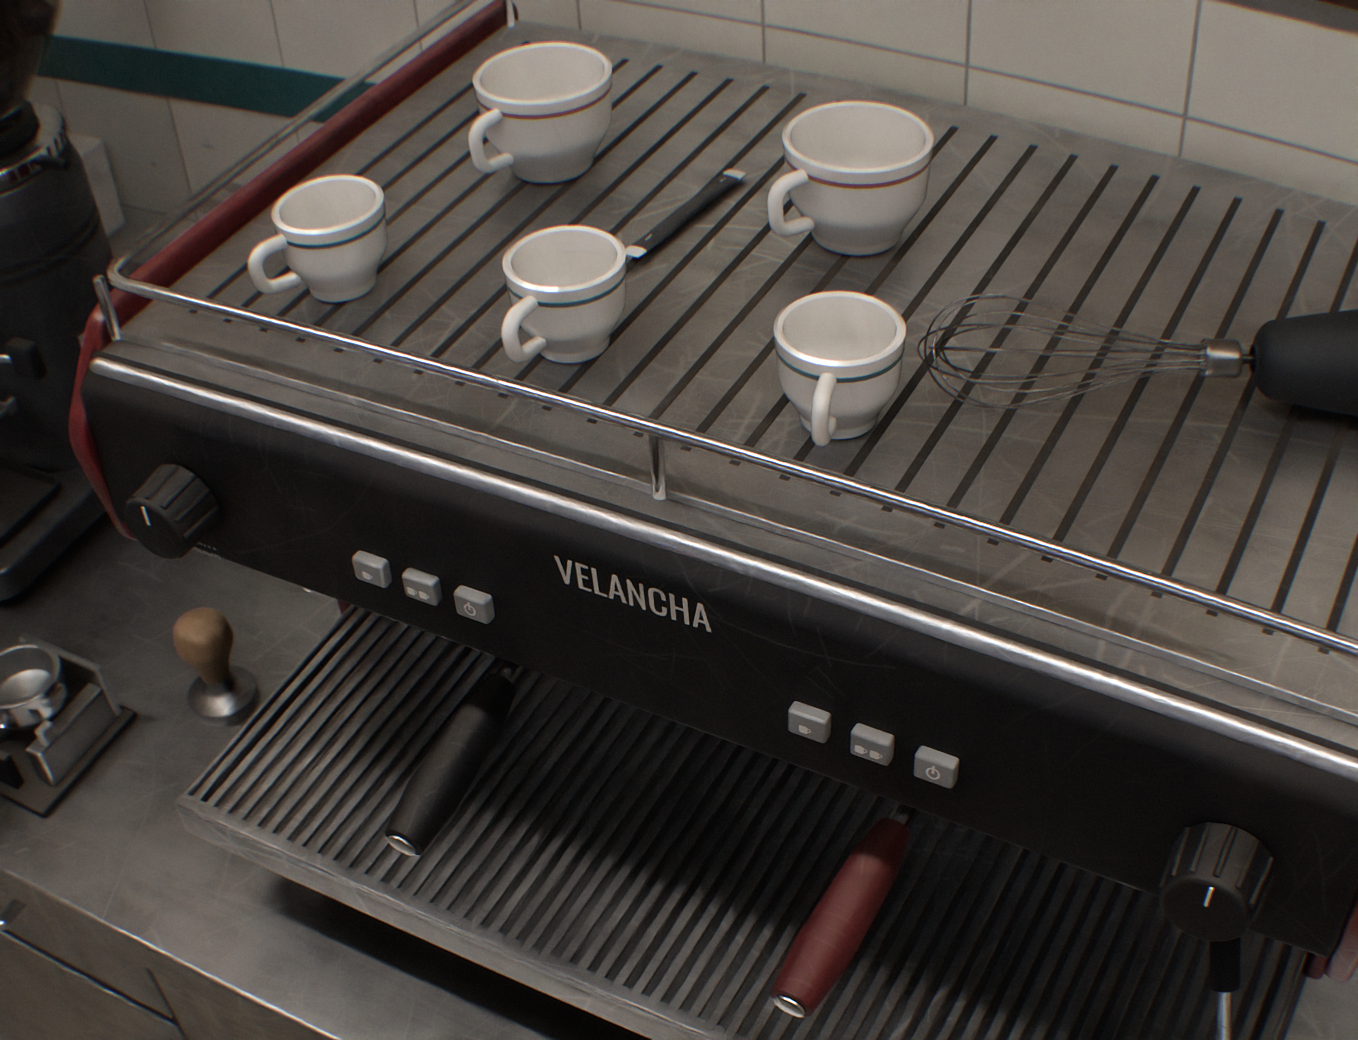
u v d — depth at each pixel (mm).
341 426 864
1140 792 741
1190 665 722
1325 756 690
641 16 1181
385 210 909
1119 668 724
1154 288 904
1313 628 667
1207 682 719
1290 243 932
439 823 953
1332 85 966
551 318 844
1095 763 743
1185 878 713
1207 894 710
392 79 1089
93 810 1288
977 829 810
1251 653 720
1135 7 996
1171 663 727
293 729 1176
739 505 798
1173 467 803
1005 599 750
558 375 872
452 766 960
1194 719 710
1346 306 889
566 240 872
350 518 885
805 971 864
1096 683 725
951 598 759
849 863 898
